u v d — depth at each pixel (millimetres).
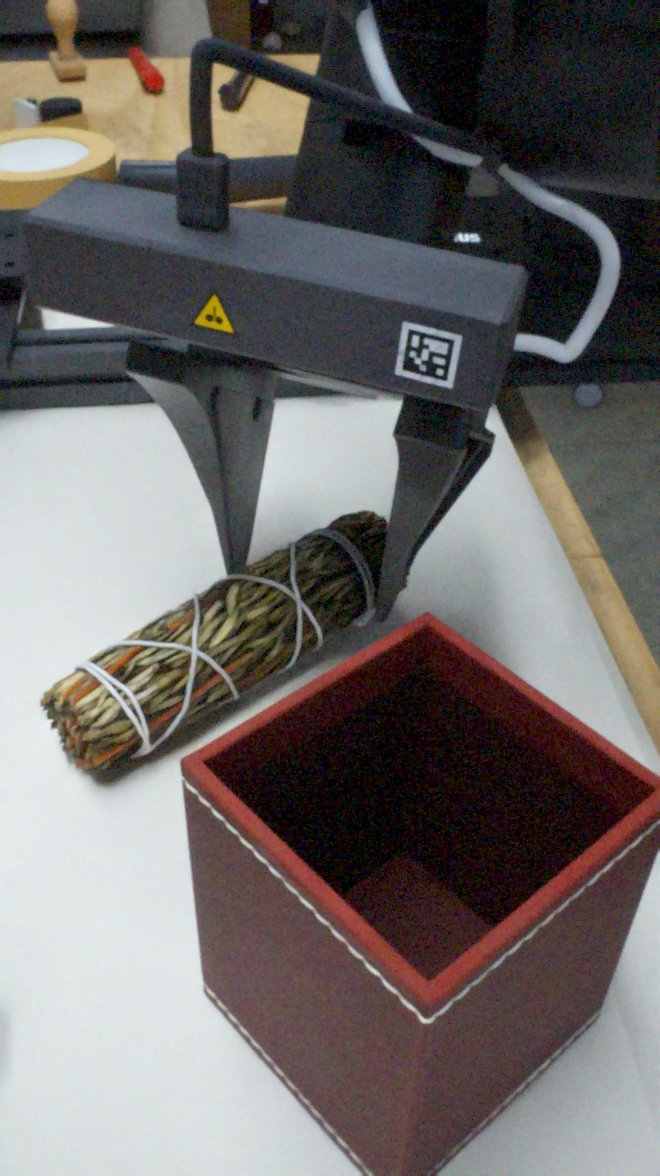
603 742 255
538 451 591
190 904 337
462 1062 237
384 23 312
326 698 271
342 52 335
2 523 483
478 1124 277
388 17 316
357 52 302
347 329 263
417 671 295
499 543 478
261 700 404
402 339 260
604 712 402
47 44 1380
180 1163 277
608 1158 279
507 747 282
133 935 328
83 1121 284
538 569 465
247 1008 288
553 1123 286
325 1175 275
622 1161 279
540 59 305
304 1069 274
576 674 417
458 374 261
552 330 554
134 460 523
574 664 422
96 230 269
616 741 392
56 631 430
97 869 346
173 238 267
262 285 263
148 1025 306
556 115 308
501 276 264
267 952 258
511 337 269
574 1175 276
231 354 377
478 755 294
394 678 289
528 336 354
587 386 2268
